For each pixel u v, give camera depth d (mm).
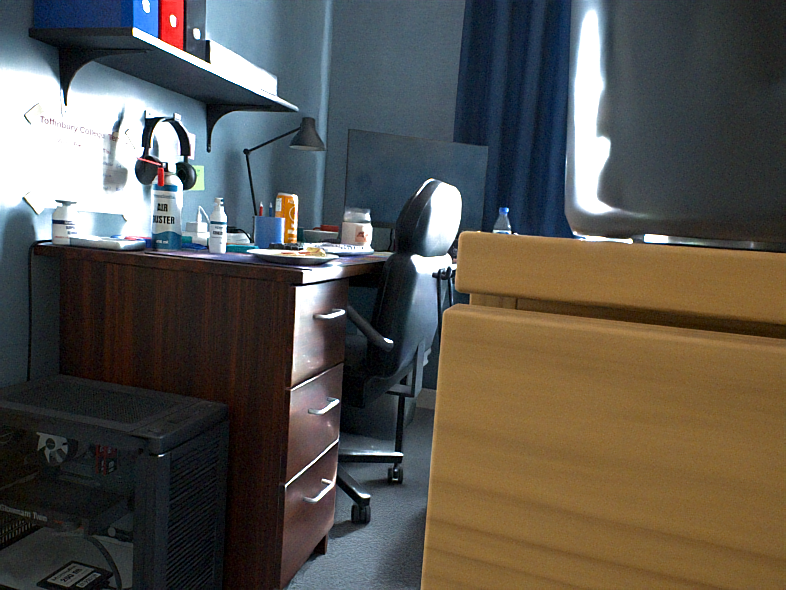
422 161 2124
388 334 1427
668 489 132
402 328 1438
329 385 1321
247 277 1133
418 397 2676
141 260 1203
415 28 2531
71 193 1382
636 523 135
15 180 1247
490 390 142
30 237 1294
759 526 127
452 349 144
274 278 1115
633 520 135
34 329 1327
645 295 150
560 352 136
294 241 1690
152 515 968
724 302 145
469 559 148
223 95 1677
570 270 155
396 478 1856
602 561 138
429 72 2531
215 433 1107
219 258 1215
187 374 1199
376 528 1587
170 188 1307
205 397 1191
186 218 1791
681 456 130
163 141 1661
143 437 963
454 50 2490
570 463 138
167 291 1194
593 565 139
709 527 130
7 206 1236
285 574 1202
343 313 1269
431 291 1600
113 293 1235
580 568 140
